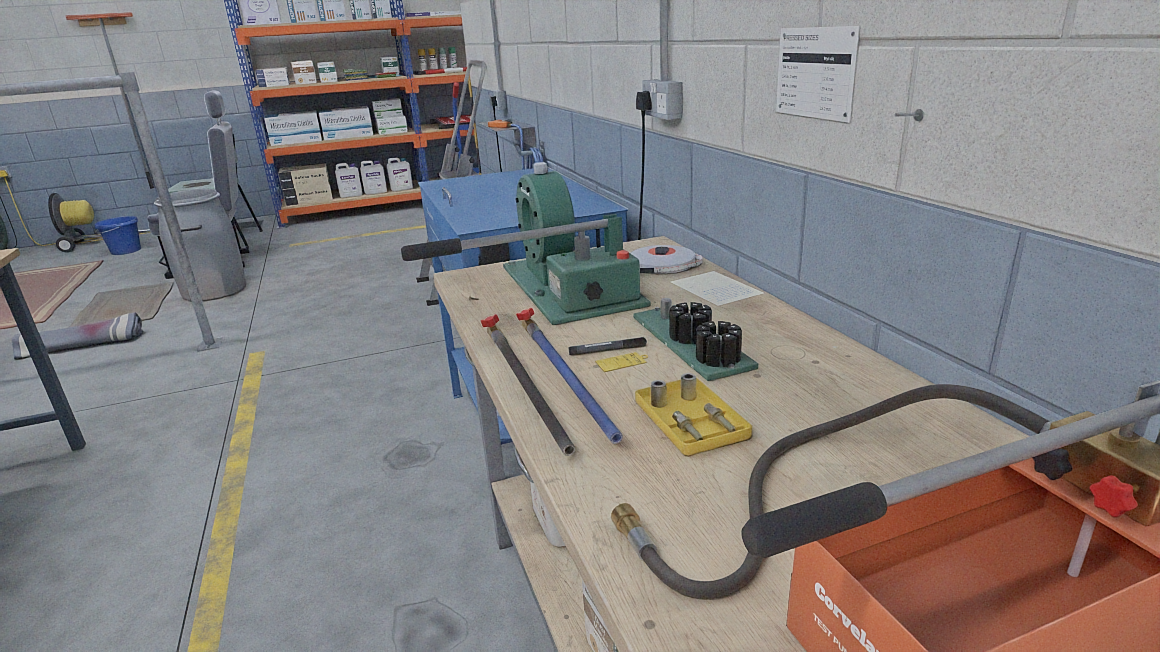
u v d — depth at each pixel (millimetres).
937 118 969
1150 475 548
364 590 1866
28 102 5215
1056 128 811
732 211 1536
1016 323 912
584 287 1363
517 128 2878
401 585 1876
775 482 858
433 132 5829
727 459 909
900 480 499
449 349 2757
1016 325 912
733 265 1578
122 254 5175
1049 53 801
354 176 5804
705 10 1481
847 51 1104
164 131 5606
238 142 5829
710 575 719
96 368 3294
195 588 1903
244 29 5068
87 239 5668
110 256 5148
